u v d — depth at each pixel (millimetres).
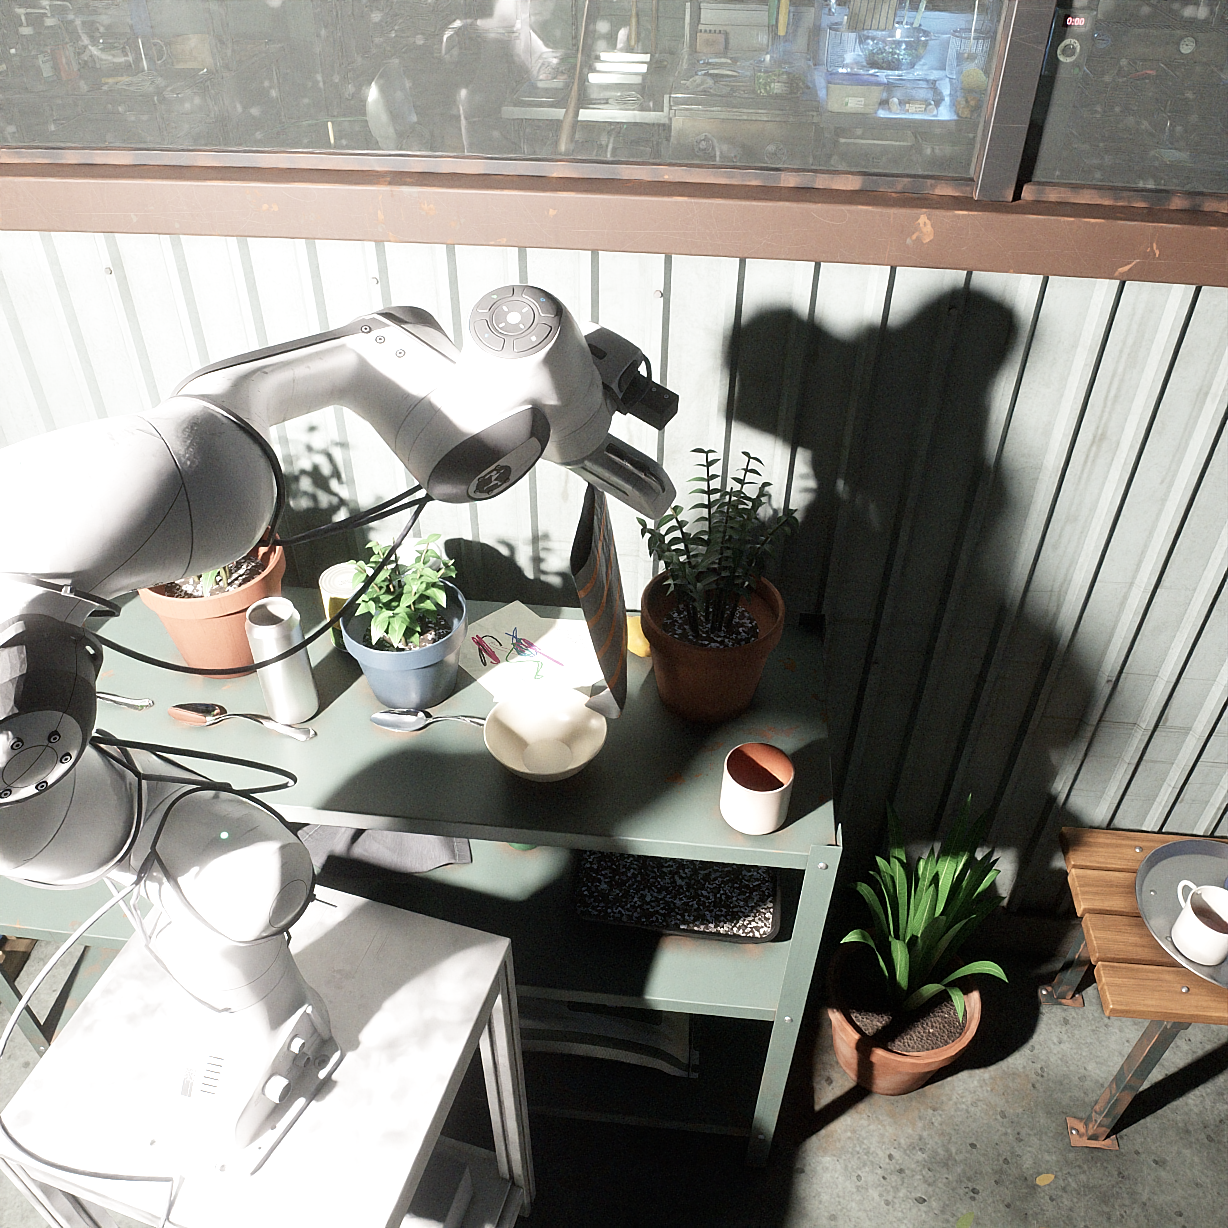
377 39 8279
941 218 1182
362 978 1170
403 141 1387
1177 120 3426
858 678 1668
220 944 875
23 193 1276
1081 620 1550
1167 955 1533
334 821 1255
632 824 1231
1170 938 1553
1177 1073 1849
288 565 1648
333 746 1324
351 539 1587
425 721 1345
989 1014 1943
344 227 1264
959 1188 1698
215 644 1360
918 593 1552
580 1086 1692
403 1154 1019
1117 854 1679
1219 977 1502
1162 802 1758
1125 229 1165
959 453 1400
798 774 1293
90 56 4424
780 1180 1710
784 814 1211
